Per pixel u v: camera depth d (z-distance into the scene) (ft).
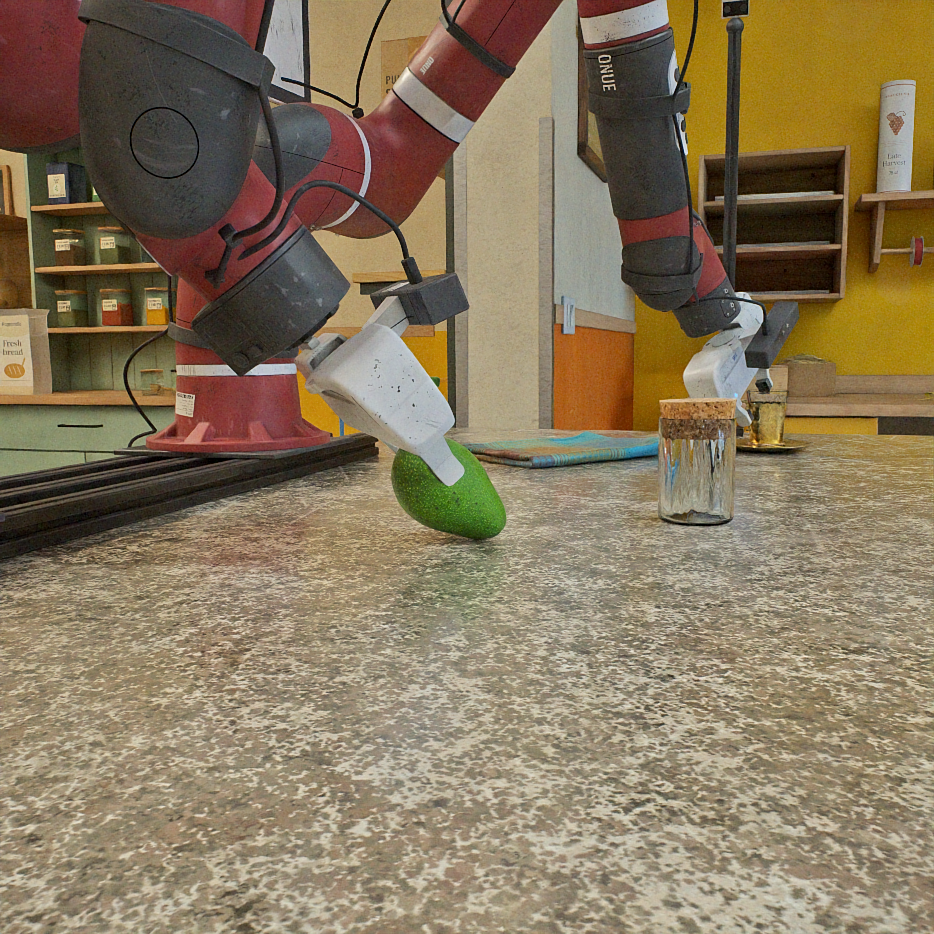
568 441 4.362
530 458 3.667
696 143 9.990
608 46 3.086
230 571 1.990
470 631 1.549
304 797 0.975
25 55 1.886
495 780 1.010
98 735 1.139
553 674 1.339
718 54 9.823
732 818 0.924
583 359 7.361
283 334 1.989
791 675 1.327
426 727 1.154
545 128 6.007
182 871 0.838
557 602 1.723
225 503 2.896
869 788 0.984
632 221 3.410
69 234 12.147
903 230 9.504
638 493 3.026
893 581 1.856
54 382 12.364
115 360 12.396
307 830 0.908
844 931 0.743
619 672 1.345
